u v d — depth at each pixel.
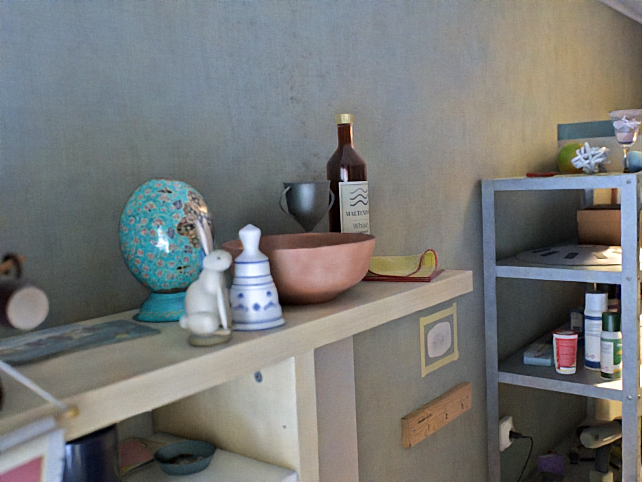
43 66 0.899
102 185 0.973
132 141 1.011
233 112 1.173
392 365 1.595
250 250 0.828
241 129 1.189
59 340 0.783
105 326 0.857
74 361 0.712
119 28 0.990
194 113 1.104
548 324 2.397
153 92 1.039
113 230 0.989
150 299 0.911
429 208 1.715
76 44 0.936
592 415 2.695
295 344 0.827
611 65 2.921
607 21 2.860
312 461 0.859
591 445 1.971
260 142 1.227
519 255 2.036
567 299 2.548
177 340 0.784
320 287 0.919
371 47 1.497
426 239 1.707
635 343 1.710
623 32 3.053
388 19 1.547
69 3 0.927
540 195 2.309
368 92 1.492
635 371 1.717
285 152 1.281
